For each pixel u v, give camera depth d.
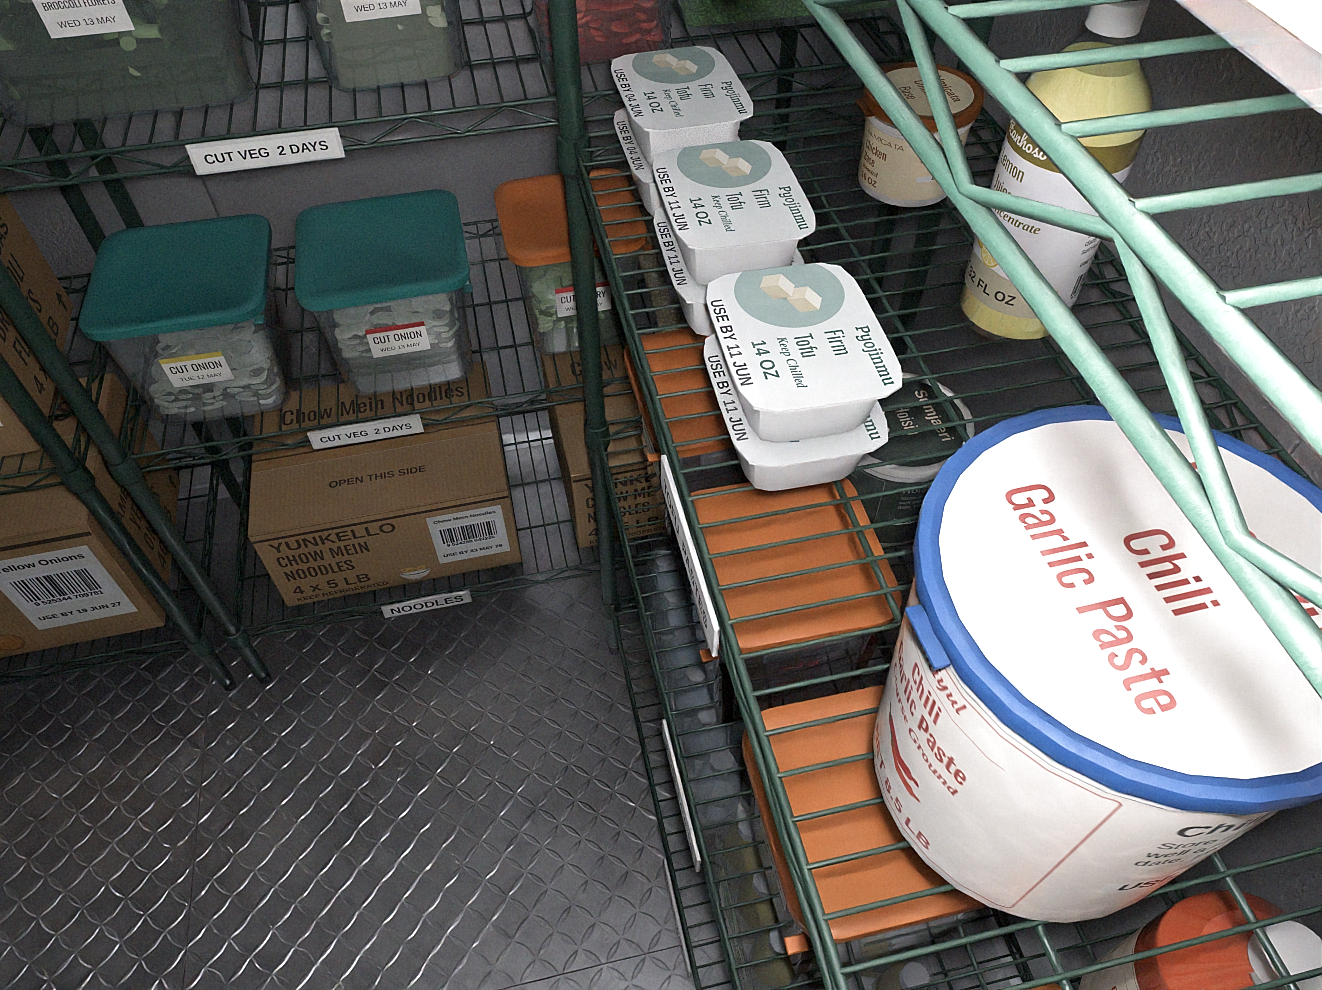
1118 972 0.736
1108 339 0.914
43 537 1.362
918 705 0.419
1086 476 0.410
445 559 1.601
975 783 0.398
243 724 1.646
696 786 1.348
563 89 0.906
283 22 1.323
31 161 0.933
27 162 0.933
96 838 1.521
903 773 0.464
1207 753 0.329
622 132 0.860
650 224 1.499
